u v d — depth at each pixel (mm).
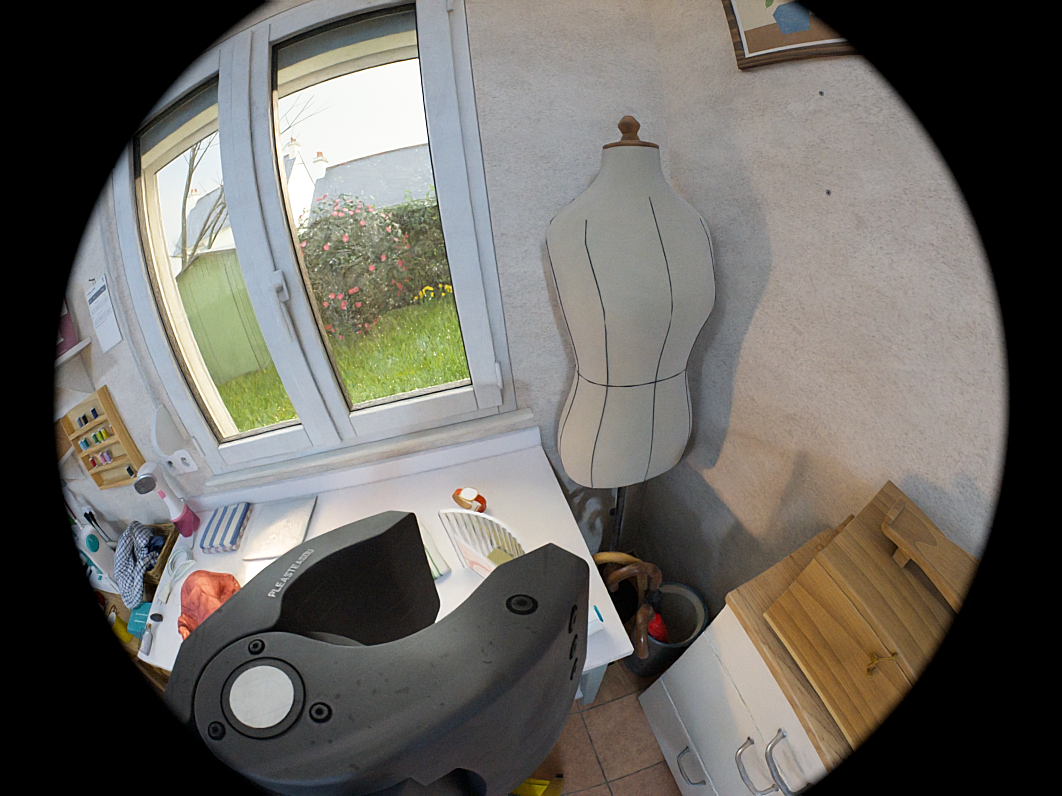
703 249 522
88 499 554
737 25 262
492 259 692
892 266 256
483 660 57
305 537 704
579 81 520
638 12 419
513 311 764
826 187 316
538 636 65
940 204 140
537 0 384
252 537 685
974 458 155
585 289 519
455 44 424
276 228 513
